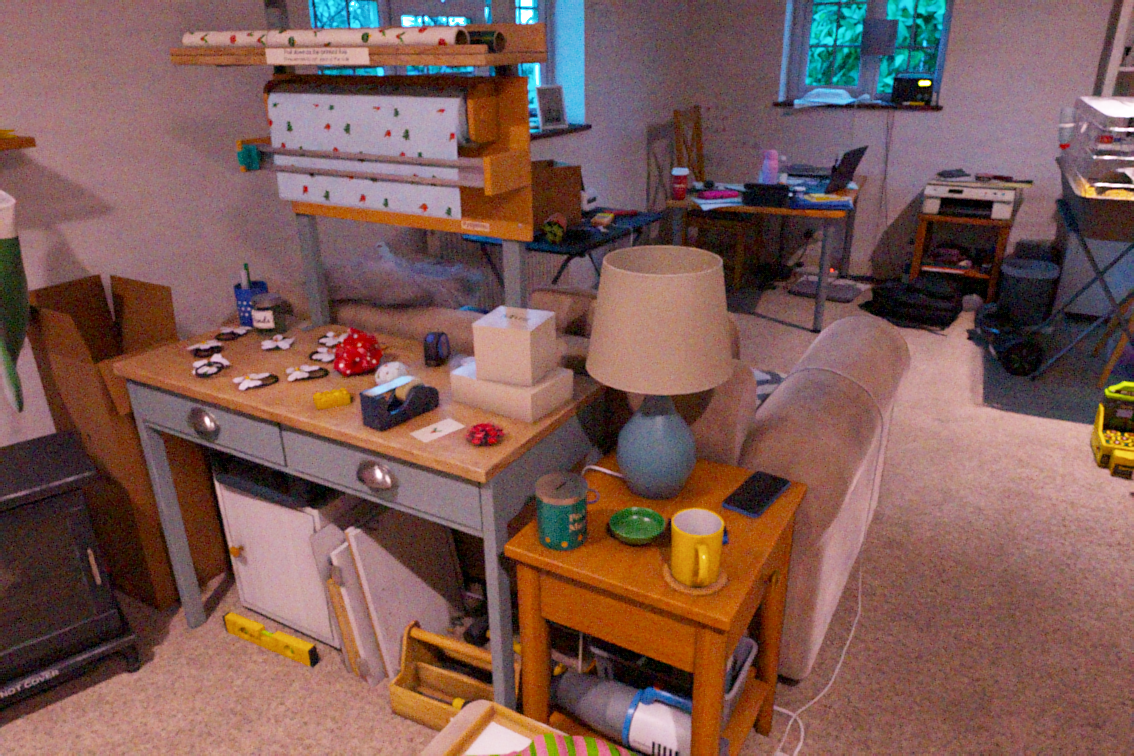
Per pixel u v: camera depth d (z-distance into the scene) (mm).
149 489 2046
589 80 4193
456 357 1796
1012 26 4298
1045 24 4225
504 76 1491
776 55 4936
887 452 2937
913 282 4265
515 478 1420
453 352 1825
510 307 1574
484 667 1893
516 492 1433
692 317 1278
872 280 5006
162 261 2287
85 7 1984
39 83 1926
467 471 1335
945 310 4144
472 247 3382
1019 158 4493
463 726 1299
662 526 1346
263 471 1832
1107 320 4289
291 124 1658
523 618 1406
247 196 2495
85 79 2015
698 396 1600
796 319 4355
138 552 2087
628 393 1679
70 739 1751
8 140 1732
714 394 1582
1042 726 1758
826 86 5028
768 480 1517
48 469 1726
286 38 1500
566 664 1948
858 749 1706
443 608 2039
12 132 1895
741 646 1645
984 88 4459
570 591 1333
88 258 2104
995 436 3047
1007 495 2651
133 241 2202
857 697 1841
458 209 1519
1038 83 4329
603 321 1333
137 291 2072
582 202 3297
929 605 2139
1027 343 3521
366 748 1721
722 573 1257
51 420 2097
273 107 1672
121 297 2114
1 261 1698
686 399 1615
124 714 1816
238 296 1973
